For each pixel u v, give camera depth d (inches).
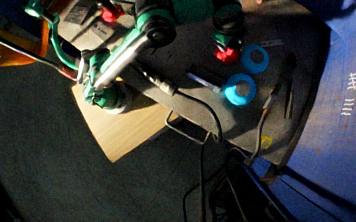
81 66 15.12
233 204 32.76
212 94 18.29
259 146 15.70
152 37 6.52
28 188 49.88
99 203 47.94
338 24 11.47
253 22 19.66
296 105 16.96
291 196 10.38
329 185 6.78
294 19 19.29
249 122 17.24
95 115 26.46
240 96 15.78
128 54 7.51
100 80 10.15
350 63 10.56
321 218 4.80
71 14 22.88
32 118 58.92
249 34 19.36
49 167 52.64
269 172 16.28
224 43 11.39
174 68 19.29
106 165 51.56
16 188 49.51
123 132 25.42
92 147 53.42
